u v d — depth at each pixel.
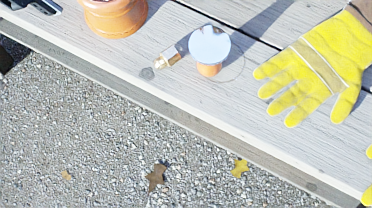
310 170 0.765
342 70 0.780
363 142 0.763
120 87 1.407
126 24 0.810
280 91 0.793
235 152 1.338
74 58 1.440
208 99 0.794
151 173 1.570
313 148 0.763
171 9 0.845
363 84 0.791
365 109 0.778
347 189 0.755
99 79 1.417
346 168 0.752
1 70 1.668
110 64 0.819
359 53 0.786
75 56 1.442
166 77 0.808
